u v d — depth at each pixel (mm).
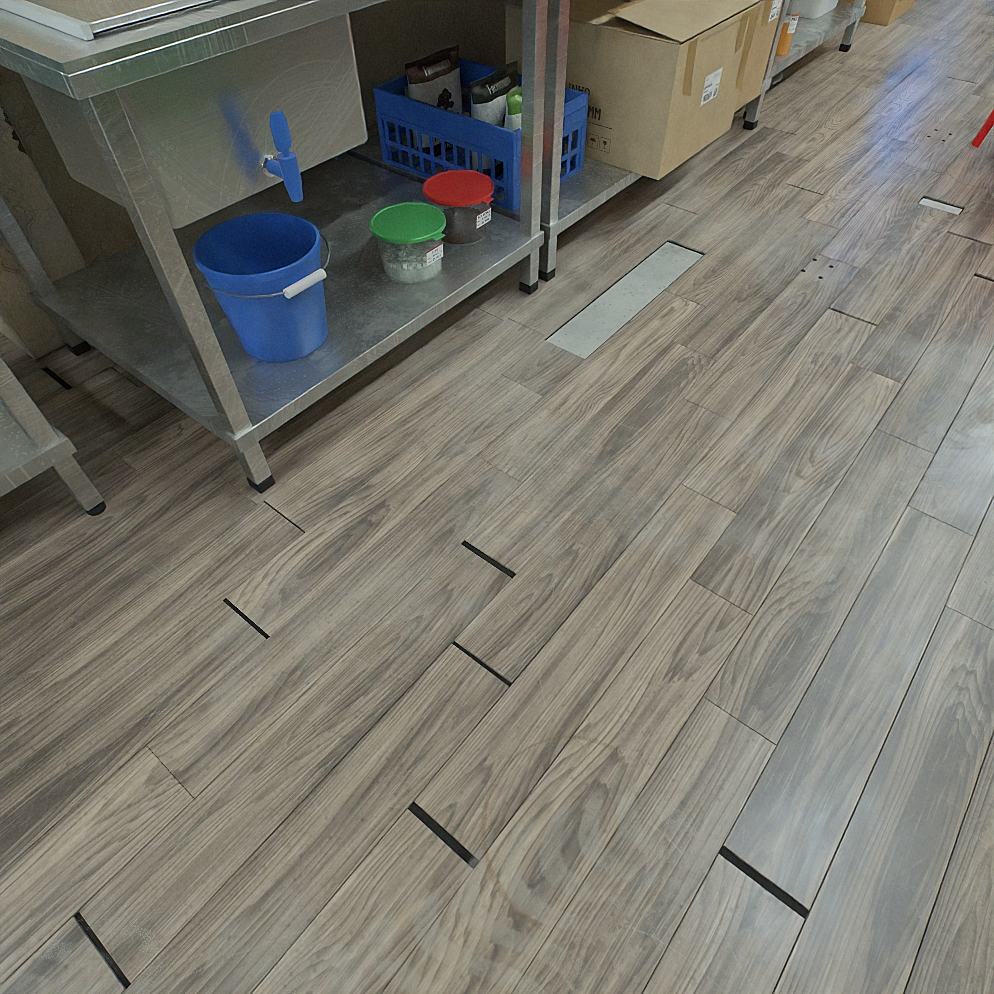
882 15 3323
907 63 3008
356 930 910
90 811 1010
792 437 1506
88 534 1345
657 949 894
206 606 1236
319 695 1124
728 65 1937
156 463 1468
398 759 1056
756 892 936
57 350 1726
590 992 865
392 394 1608
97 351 1722
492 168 1787
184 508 1386
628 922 914
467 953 892
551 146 1630
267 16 935
